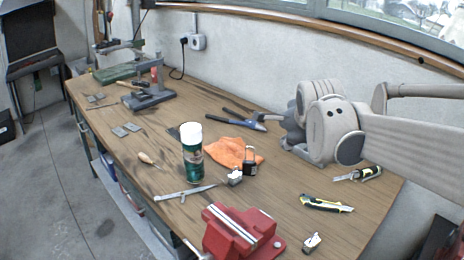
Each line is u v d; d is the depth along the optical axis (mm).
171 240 826
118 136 1072
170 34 1707
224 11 1244
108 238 1594
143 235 1450
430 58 639
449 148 158
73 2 3061
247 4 1314
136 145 1020
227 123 1173
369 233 649
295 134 557
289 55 1088
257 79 1274
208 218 569
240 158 948
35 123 2923
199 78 1625
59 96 3478
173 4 1556
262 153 989
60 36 3141
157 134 1091
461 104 608
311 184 841
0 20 2290
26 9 2566
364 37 796
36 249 1376
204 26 1424
